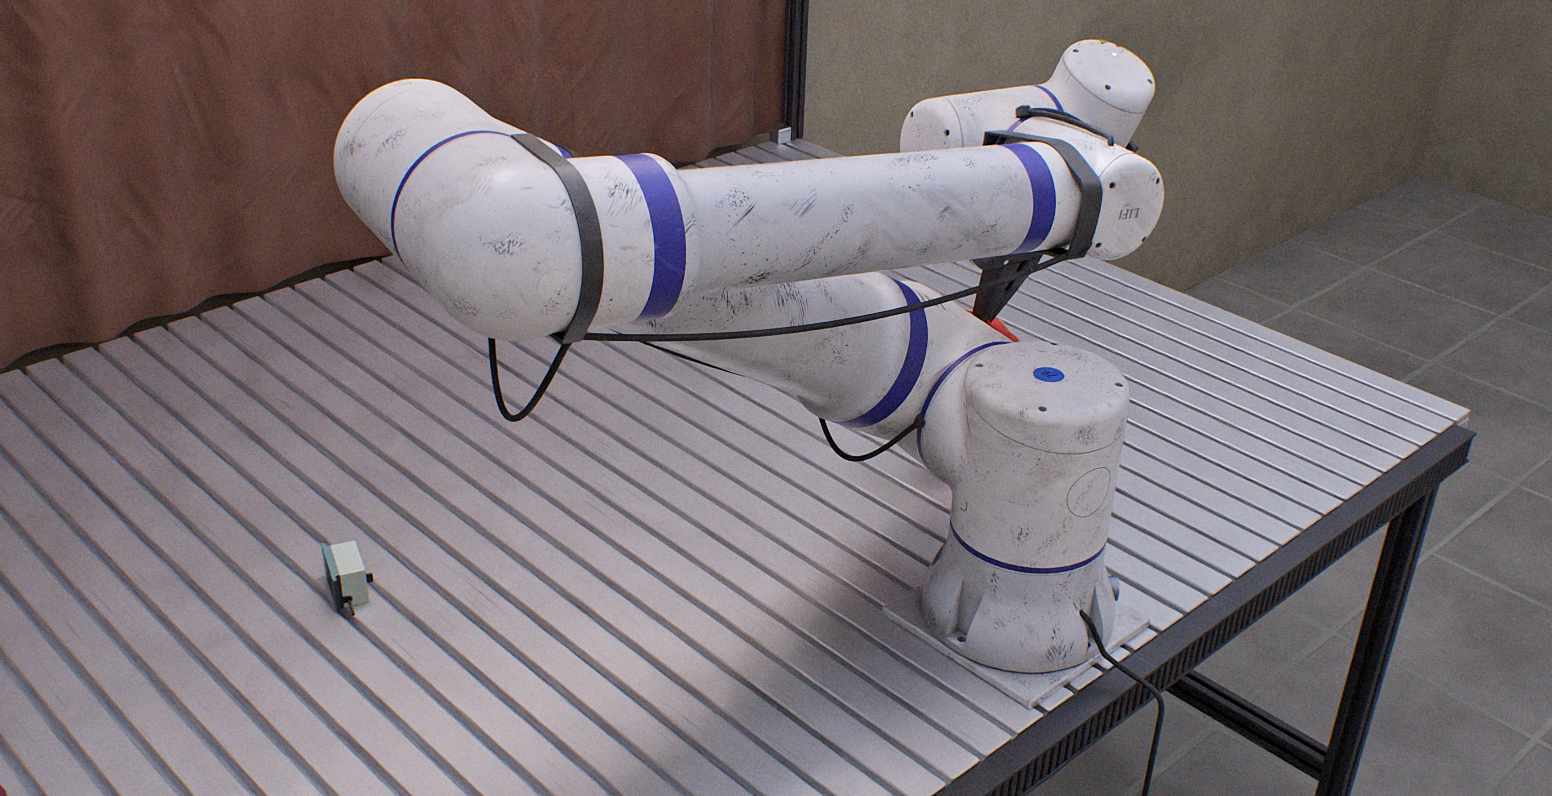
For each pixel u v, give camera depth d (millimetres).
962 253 1364
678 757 1463
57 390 1994
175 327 2151
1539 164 4861
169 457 1888
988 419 1479
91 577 1664
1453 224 4812
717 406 2024
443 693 1527
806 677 1571
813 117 3014
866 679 1579
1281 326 4168
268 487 1823
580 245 1128
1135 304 2325
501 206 1107
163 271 2149
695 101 2694
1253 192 4393
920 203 1308
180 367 2056
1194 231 4243
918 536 1787
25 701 1495
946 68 3237
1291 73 4280
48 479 1820
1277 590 1762
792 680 1563
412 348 2124
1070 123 1474
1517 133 4879
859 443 1956
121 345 2101
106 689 1514
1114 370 1524
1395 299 4337
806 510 1824
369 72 2235
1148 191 1431
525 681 1547
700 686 1550
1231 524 1831
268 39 2128
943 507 1843
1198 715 2819
